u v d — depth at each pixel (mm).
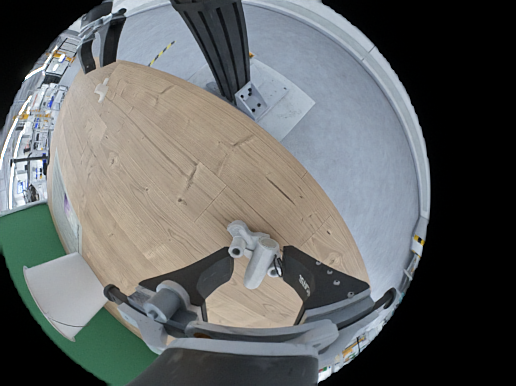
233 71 187
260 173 115
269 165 112
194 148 127
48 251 283
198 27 88
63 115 234
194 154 128
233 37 106
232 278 137
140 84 132
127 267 187
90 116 170
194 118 122
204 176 128
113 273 212
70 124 206
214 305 152
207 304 154
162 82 125
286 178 109
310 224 108
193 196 134
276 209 115
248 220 123
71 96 211
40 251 229
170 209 143
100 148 165
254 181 117
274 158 110
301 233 112
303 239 112
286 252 93
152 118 134
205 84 351
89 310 168
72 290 155
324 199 101
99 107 160
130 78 136
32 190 1732
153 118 134
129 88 138
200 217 135
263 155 112
